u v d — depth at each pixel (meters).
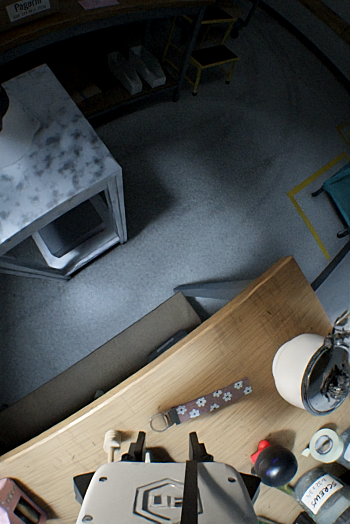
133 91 1.104
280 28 2.006
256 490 0.107
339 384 0.192
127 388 0.245
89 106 1.057
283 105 1.640
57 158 0.424
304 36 1.965
